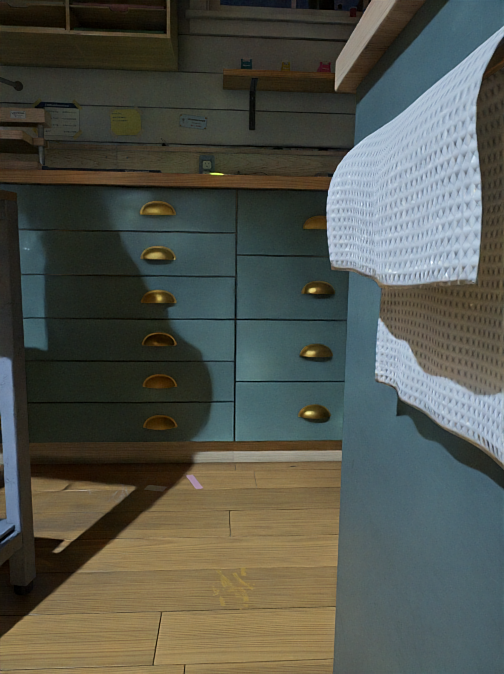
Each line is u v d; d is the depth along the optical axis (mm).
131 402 1628
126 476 1619
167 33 1798
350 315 600
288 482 1594
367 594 525
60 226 1536
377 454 495
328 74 1994
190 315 1598
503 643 274
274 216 1571
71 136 2136
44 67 2092
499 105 238
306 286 1603
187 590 1066
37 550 1203
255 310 1608
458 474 327
